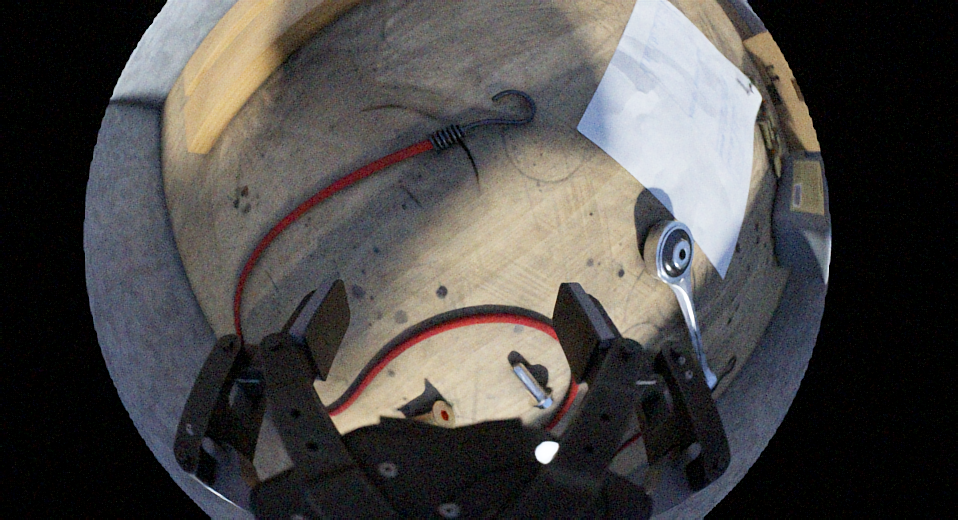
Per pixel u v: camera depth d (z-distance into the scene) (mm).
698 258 196
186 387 138
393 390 223
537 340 211
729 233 189
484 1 181
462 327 213
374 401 226
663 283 201
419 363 218
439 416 200
